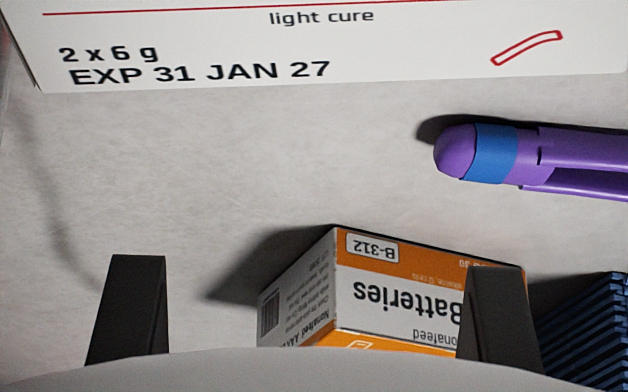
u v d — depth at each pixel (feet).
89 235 1.111
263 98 0.914
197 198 1.051
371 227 1.104
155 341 0.290
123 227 1.098
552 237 1.127
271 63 0.670
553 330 1.276
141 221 1.088
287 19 0.634
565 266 1.184
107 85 0.687
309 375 0.201
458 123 0.948
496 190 1.046
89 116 0.933
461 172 0.943
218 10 0.627
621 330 1.163
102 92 0.904
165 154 0.985
